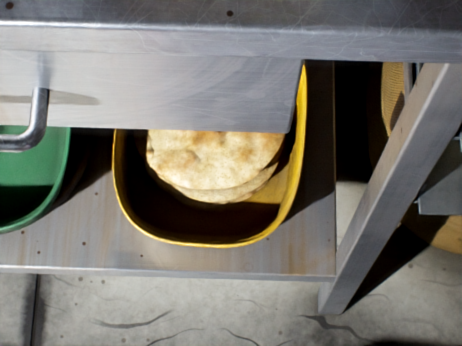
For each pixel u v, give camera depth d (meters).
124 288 1.297
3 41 0.531
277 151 1.122
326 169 1.145
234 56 0.540
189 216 1.119
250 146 1.105
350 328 1.282
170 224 1.116
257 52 0.534
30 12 0.514
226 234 1.112
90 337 1.274
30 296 1.292
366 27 0.513
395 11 0.516
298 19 0.514
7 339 1.272
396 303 1.294
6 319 1.281
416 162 0.744
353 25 0.513
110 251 1.108
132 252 1.108
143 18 0.513
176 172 1.100
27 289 1.295
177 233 1.112
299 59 0.559
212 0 0.517
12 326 1.278
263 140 1.106
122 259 1.105
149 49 0.535
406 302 1.295
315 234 1.118
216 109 0.630
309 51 0.532
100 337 1.274
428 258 1.316
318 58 0.539
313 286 1.301
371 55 0.534
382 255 1.317
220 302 1.292
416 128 0.681
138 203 1.124
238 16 0.514
